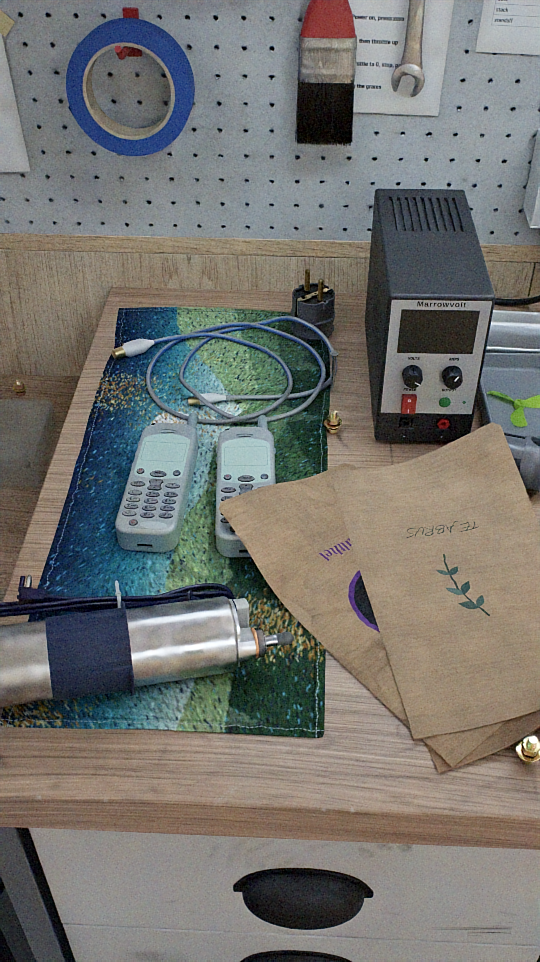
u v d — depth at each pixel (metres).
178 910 0.721
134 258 0.982
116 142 0.849
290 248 0.967
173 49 0.800
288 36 0.829
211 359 0.898
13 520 0.905
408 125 0.877
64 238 0.970
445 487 0.752
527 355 0.874
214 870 0.674
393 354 0.738
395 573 0.686
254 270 0.986
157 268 0.989
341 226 0.949
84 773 0.568
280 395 0.848
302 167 0.909
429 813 0.550
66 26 0.832
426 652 0.632
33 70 0.859
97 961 0.796
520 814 0.549
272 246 0.966
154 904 0.716
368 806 0.552
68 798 0.557
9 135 0.898
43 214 0.955
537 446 0.735
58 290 1.012
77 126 0.892
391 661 0.626
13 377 1.083
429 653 0.632
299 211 0.940
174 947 0.769
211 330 0.932
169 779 0.565
